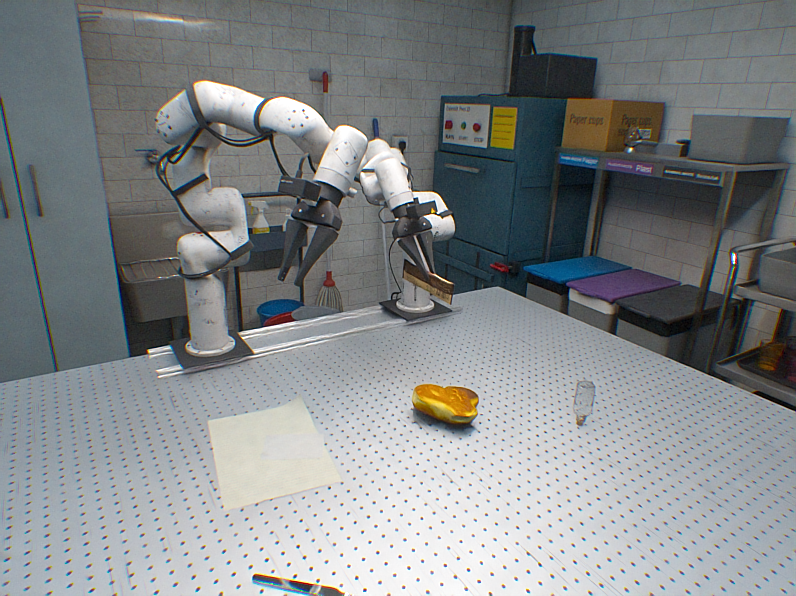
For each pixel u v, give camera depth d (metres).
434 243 3.243
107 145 2.353
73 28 1.746
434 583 0.789
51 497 0.928
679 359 2.208
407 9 2.893
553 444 1.127
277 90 2.663
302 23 2.629
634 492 0.994
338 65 2.787
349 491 0.973
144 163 2.451
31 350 1.965
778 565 0.843
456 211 3.019
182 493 0.949
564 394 1.328
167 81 2.400
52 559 0.805
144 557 0.814
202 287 1.346
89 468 1.003
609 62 2.738
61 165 1.842
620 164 2.299
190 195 1.299
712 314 2.222
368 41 2.833
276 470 1.016
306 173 2.873
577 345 1.614
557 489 0.994
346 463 1.044
